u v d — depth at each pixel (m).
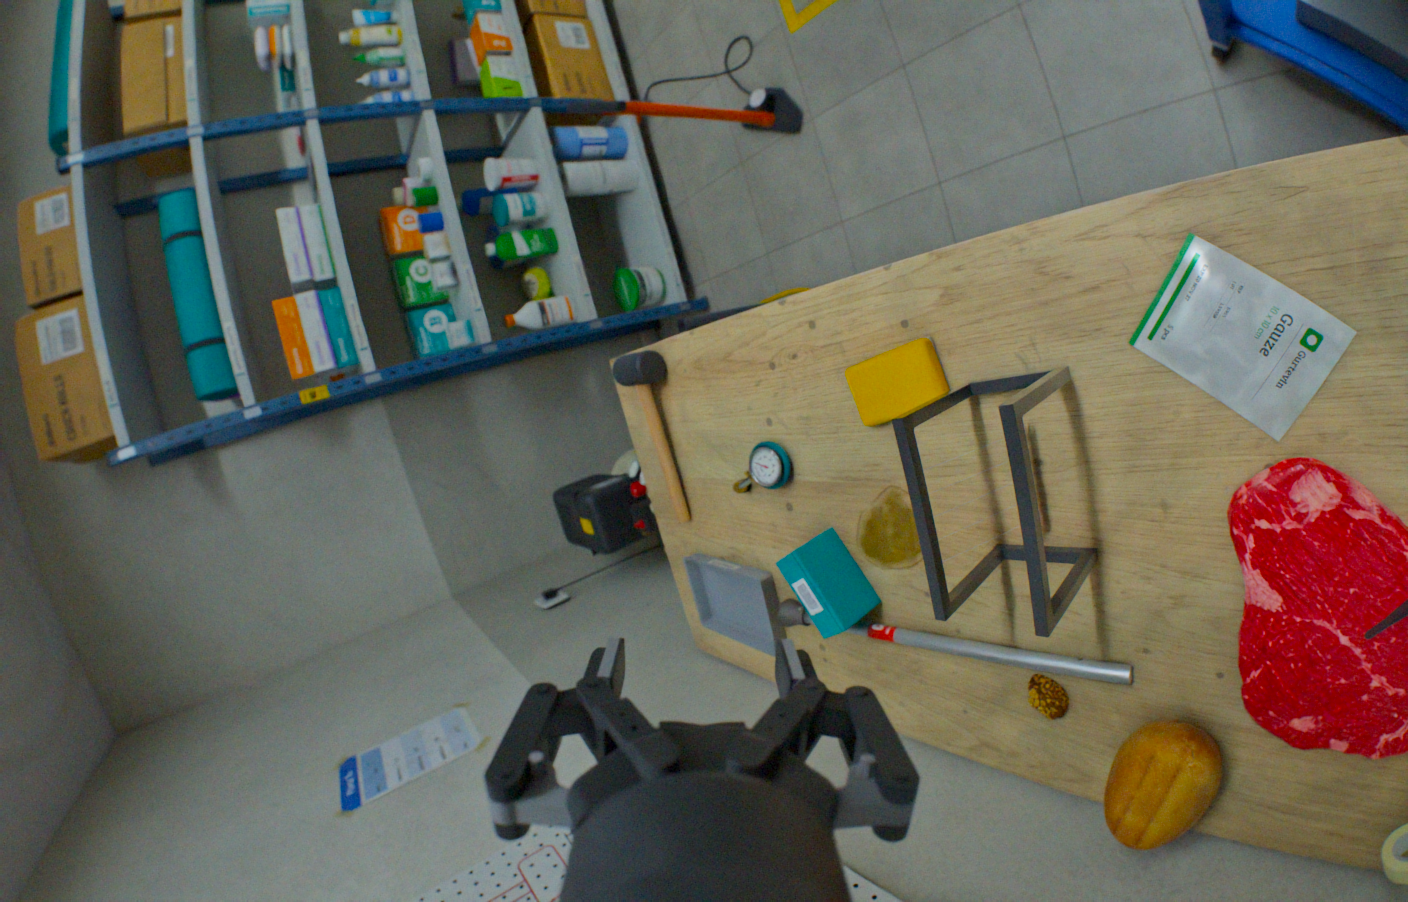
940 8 1.073
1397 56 0.334
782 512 0.759
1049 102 0.986
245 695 1.372
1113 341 0.373
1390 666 0.229
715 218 1.927
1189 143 0.804
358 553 1.722
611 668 0.218
